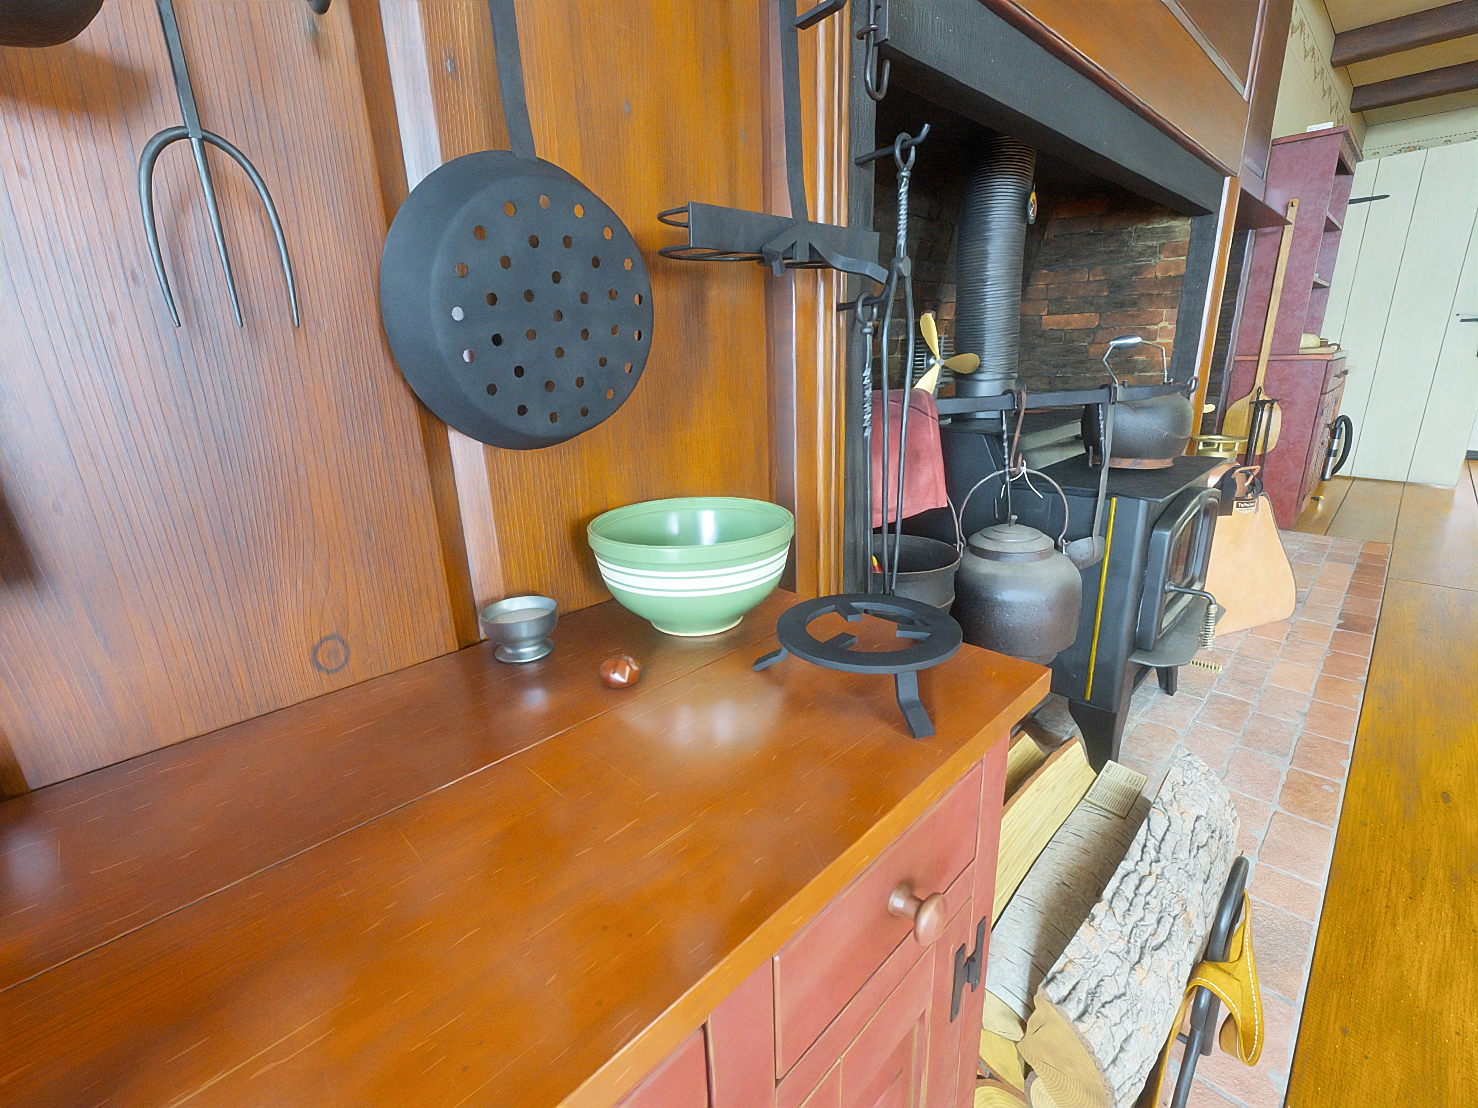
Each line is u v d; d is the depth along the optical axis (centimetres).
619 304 54.0
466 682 53.0
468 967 28.2
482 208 44.4
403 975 27.9
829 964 39.0
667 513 69.6
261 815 38.1
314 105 45.0
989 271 165.0
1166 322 228.1
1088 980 61.2
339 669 52.5
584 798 38.7
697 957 28.3
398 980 27.7
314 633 50.8
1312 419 329.1
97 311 39.5
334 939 29.8
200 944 29.7
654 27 61.7
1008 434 149.4
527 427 51.5
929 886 47.6
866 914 41.3
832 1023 40.9
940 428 162.6
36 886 33.4
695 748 43.2
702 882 32.2
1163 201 192.1
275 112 43.6
